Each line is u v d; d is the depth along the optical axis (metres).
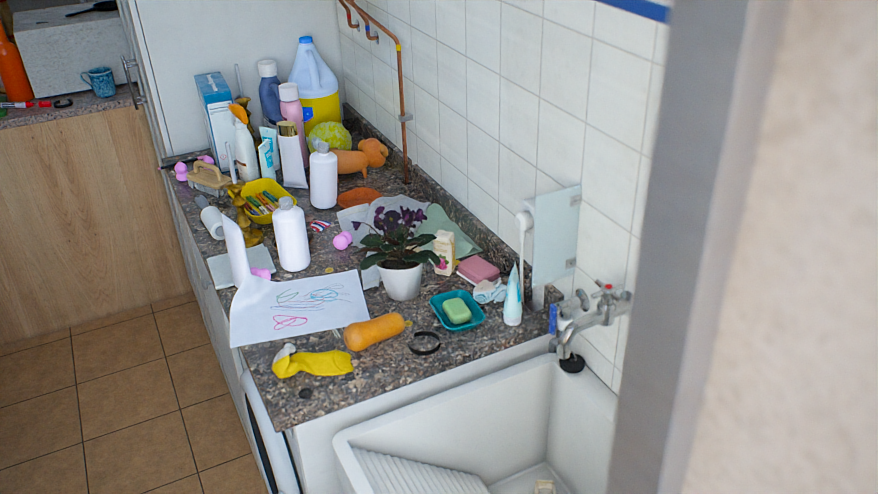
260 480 2.363
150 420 2.606
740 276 0.540
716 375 0.593
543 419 1.617
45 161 2.732
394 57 2.021
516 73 1.465
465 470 1.574
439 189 1.948
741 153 0.489
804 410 0.518
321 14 2.335
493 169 1.666
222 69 2.275
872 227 0.432
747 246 0.525
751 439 0.576
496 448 1.588
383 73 2.129
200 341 2.974
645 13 1.084
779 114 0.470
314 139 2.145
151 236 3.059
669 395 0.608
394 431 1.417
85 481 2.383
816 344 0.493
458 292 1.622
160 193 2.989
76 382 2.789
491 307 1.601
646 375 0.630
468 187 1.813
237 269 1.605
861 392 0.471
